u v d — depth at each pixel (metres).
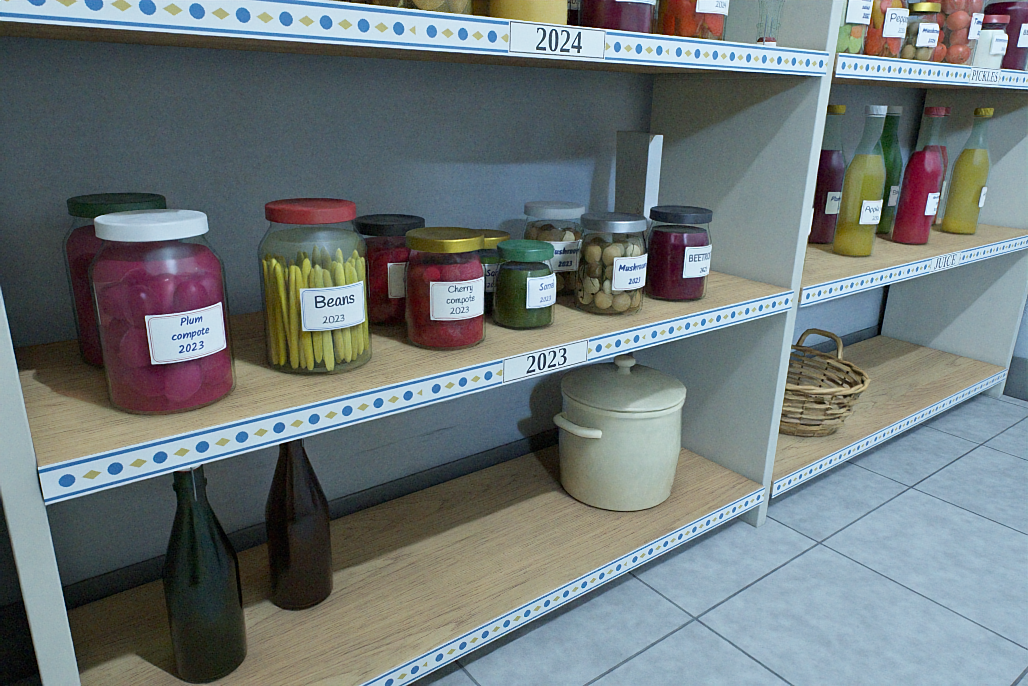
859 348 1.822
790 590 1.035
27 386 0.650
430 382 0.701
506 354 0.759
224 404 0.622
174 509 0.911
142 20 0.481
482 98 1.026
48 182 0.742
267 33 0.530
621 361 1.075
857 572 1.078
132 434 0.564
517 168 1.095
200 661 0.734
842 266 1.214
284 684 0.745
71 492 0.530
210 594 0.716
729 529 1.179
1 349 0.485
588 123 1.156
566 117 1.126
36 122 0.723
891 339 1.898
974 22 1.249
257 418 0.603
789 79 1.005
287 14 0.535
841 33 1.056
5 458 0.503
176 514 0.709
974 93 1.669
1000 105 1.633
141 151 0.785
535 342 0.799
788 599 1.016
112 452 0.540
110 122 0.761
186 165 0.816
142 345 0.573
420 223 0.829
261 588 0.888
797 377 1.618
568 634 0.939
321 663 0.774
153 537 0.904
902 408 1.465
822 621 0.974
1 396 0.492
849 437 1.331
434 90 0.977
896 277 1.242
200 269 0.587
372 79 0.921
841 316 1.822
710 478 1.173
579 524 1.037
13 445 0.504
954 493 1.307
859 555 1.119
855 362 1.721
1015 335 1.697
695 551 1.119
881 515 1.230
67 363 0.706
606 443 1.037
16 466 0.508
